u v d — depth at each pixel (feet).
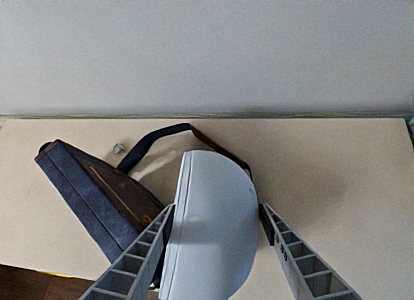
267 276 1.461
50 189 2.076
